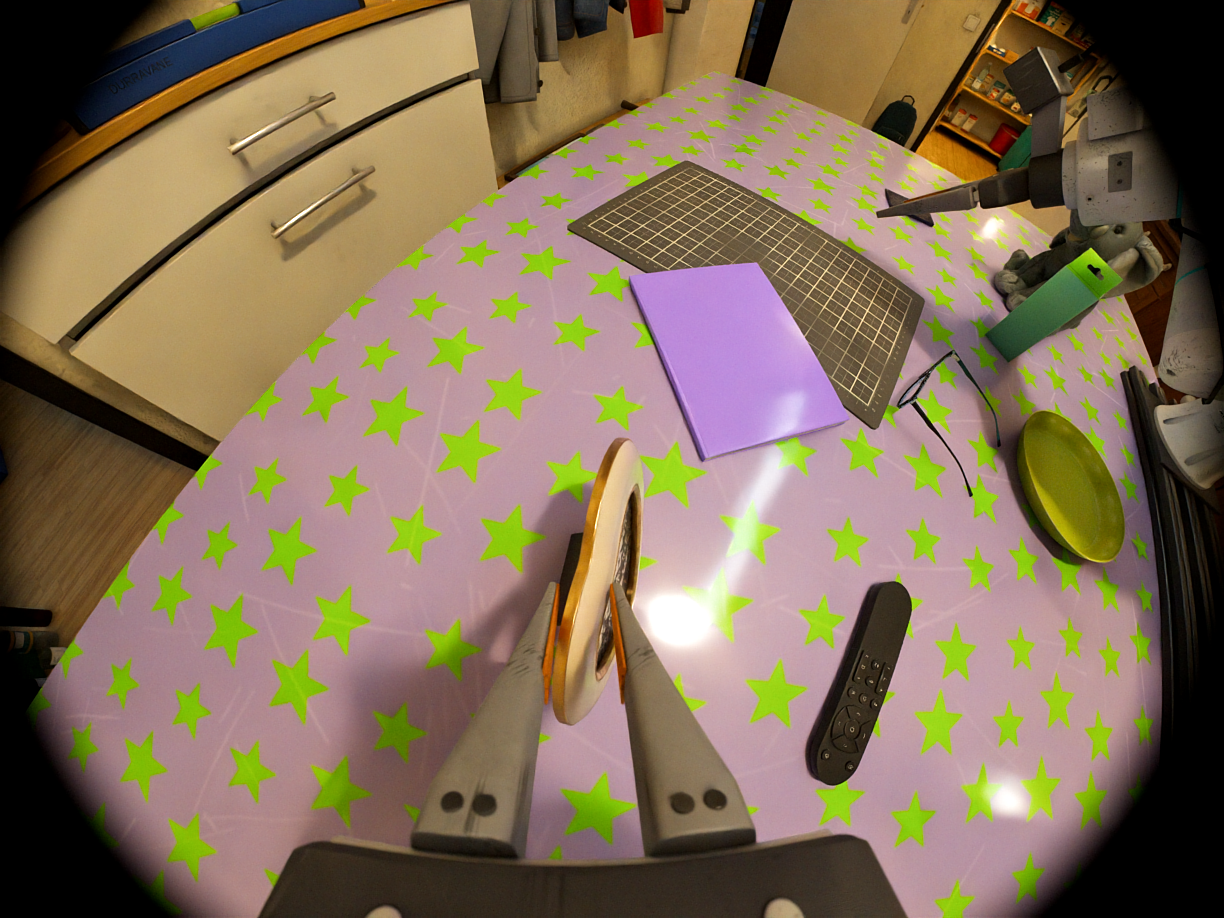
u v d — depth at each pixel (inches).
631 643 4.64
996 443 14.56
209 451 27.39
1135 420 16.10
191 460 25.69
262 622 10.07
